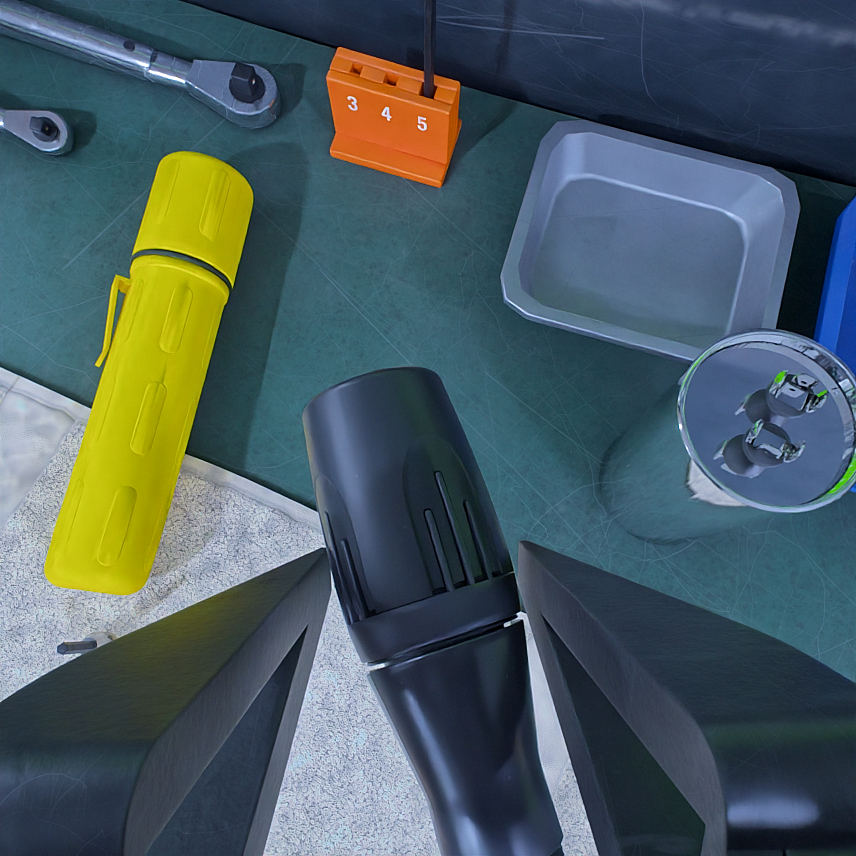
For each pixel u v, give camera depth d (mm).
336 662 320
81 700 78
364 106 361
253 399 354
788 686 77
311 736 312
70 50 386
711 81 366
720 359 252
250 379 357
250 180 385
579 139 368
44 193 378
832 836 67
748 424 246
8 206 376
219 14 411
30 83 394
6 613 321
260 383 356
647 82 377
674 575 339
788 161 402
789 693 75
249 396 354
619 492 319
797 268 384
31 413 345
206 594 326
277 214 381
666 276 372
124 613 323
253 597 110
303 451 348
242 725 111
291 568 126
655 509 293
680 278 372
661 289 370
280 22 413
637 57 365
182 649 91
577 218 379
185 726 76
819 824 67
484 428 355
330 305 369
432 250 379
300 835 303
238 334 363
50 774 67
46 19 382
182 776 76
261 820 104
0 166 381
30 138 375
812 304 378
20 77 395
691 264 374
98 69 399
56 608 322
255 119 383
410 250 379
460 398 358
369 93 351
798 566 343
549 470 350
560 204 381
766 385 250
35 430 343
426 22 313
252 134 393
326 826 304
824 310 339
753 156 405
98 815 65
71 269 368
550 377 363
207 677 83
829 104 362
